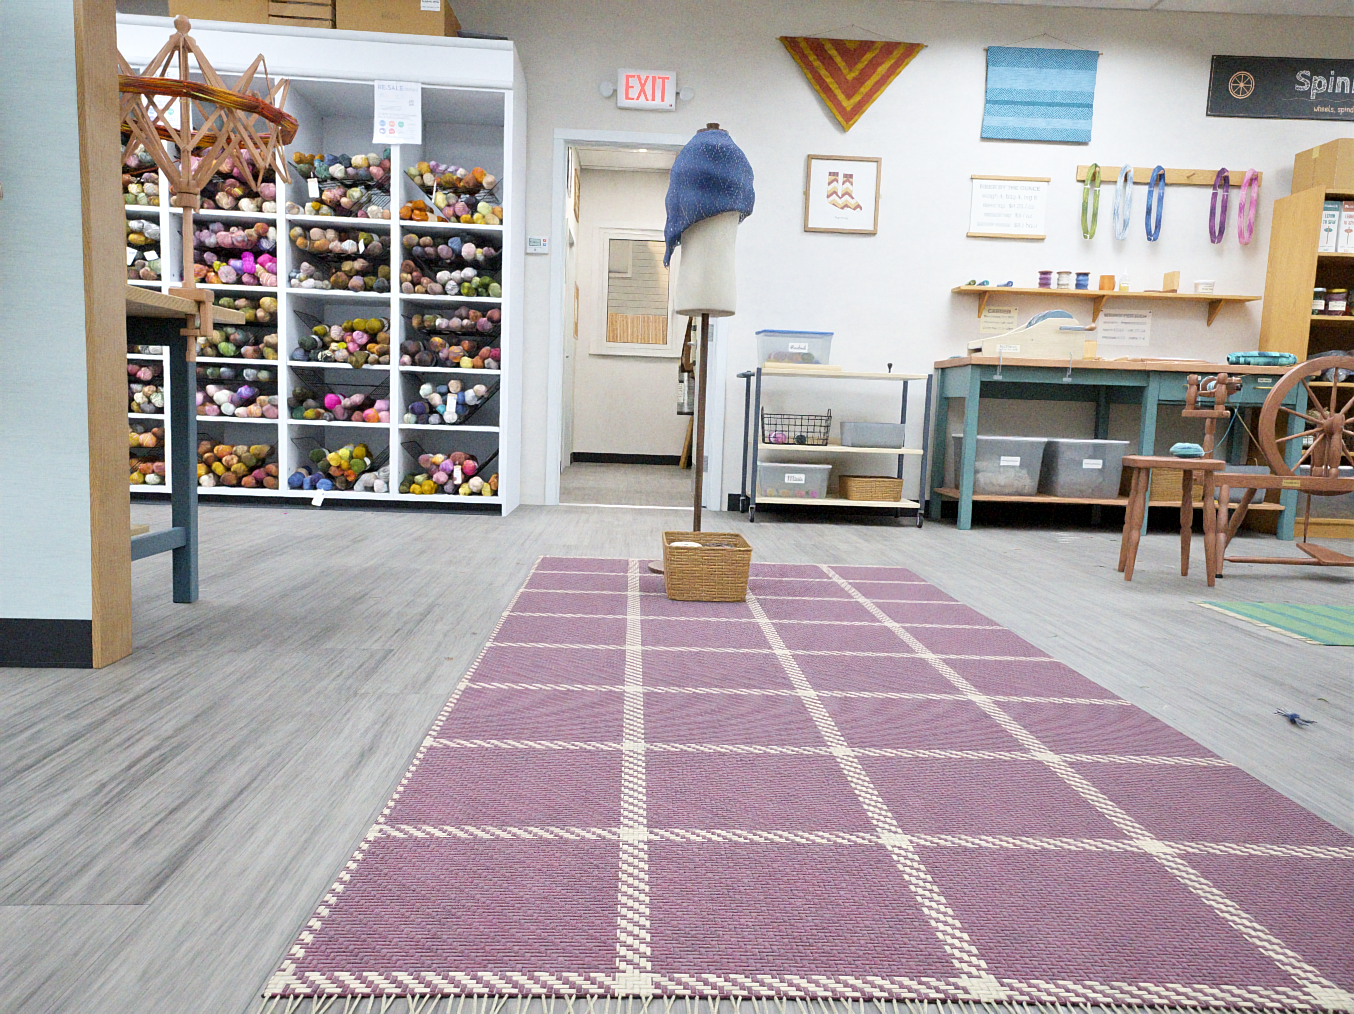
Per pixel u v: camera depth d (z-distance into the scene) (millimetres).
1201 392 4247
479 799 1506
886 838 1424
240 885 1236
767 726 1903
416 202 5031
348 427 5759
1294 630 3022
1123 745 1880
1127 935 1189
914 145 5767
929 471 5963
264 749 1702
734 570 3089
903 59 5690
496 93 5036
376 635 2530
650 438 10280
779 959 1102
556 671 2235
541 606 2935
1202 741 1941
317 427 5624
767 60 5684
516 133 5195
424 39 4943
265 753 1683
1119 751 1845
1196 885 1326
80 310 2083
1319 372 5341
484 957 1085
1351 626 3122
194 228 5122
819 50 5691
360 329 5154
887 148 5762
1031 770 1725
